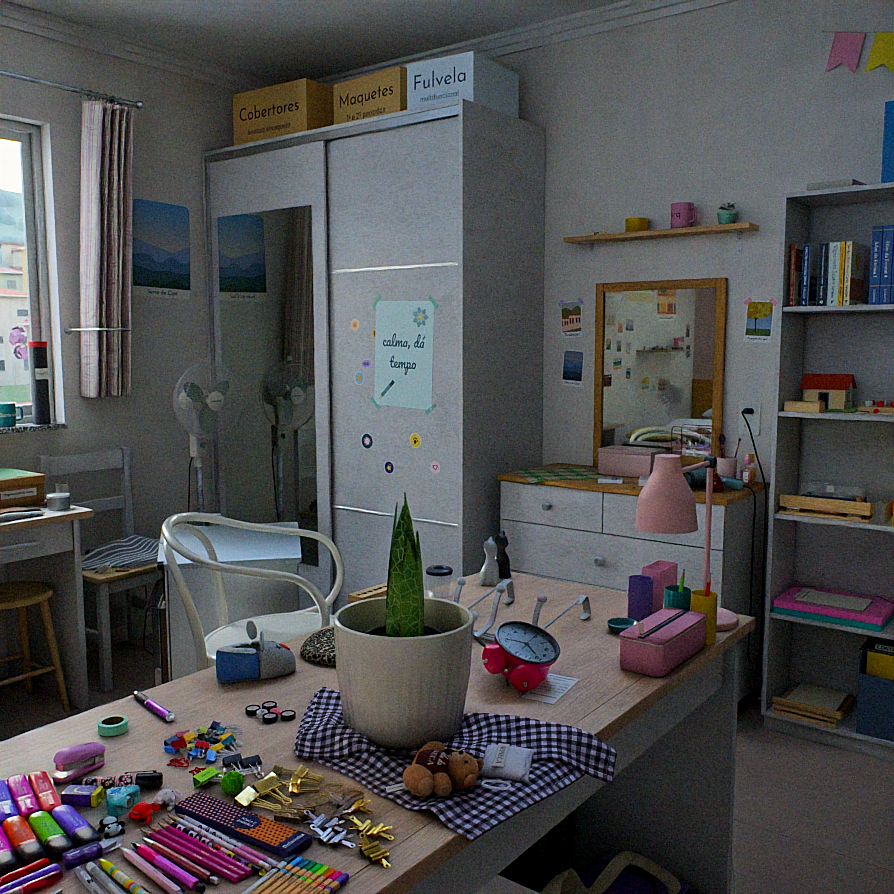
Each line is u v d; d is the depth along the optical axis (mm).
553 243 3685
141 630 4041
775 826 2452
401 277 3498
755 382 3230
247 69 4171
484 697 1460
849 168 2974
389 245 3520
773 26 3080
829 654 3138
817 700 3026
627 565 3118
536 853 1930
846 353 3014
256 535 3218
